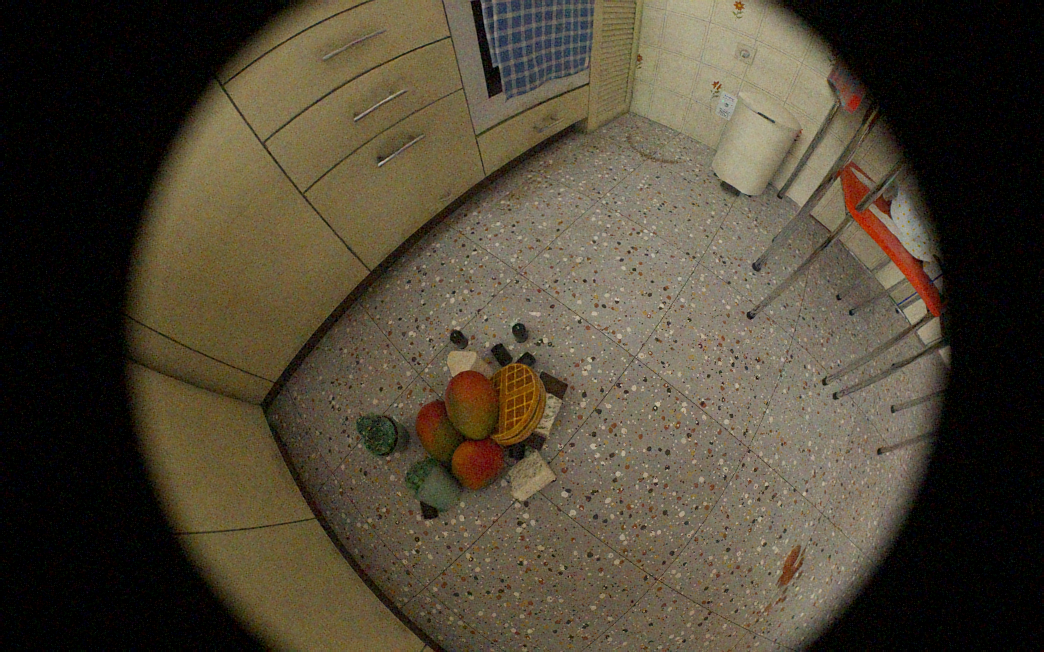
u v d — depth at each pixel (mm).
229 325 417
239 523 267
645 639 403
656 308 729
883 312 651
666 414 623
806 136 632
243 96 196
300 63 236
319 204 477
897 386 529
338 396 693
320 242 536
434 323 757
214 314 370
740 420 596
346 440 644
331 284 632
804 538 435
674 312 721
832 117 453
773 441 561
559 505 565
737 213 856
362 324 776
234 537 233
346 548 526
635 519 537
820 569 376
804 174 761
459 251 847
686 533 509
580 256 807
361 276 703
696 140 1057
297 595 252
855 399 555
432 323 757
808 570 388
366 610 344
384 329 762
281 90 247
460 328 745
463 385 527
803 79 461
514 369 622
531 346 712
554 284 776
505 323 741
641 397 644
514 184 955
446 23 366
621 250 808
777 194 894
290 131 319
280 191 381
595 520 545
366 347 745
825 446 525
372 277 813
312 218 482
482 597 483
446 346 728
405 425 654
